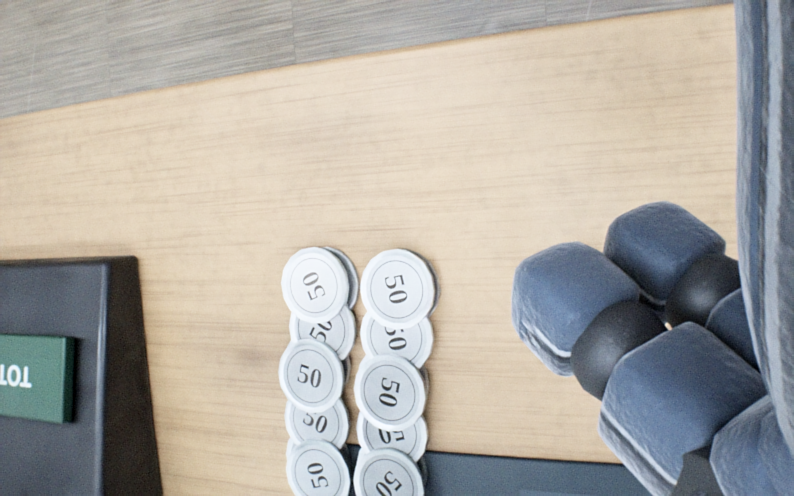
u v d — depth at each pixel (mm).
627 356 93
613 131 233
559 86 239
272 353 294
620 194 234
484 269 255
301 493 282
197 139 301
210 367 308
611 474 239
